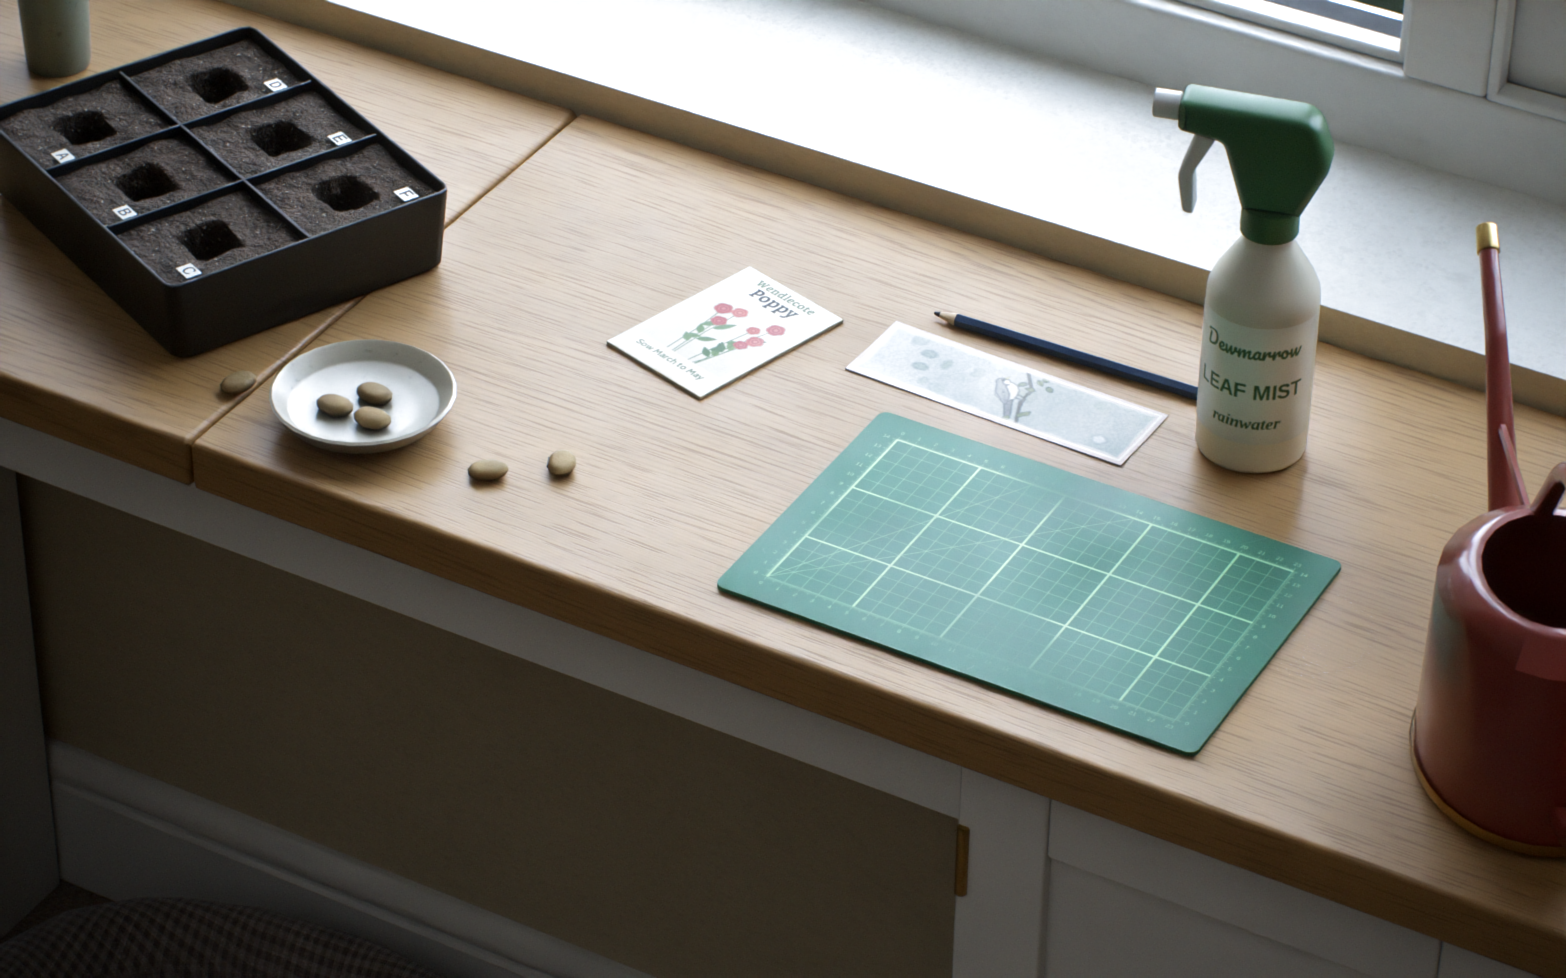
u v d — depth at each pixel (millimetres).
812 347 2440
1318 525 2312
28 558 3119
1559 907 2069
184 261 2419
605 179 2580
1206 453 2354
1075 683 2196
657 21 2690
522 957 3045
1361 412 2397
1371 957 2149
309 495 2332
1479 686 2066
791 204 2560
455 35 2673
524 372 2417
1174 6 2607
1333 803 2128
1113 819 2159
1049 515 2311
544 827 2988
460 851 3045
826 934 2902
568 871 2999
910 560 2277
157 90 2566
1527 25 2506
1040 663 2209
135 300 2434
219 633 3056
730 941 2952
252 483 2350
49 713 3196
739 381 2413
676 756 2888
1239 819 2121
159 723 3139
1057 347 2432
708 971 2979
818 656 2216
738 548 2289
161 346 2433
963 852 2248
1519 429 2386
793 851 2878
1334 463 2358
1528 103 2511
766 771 2853
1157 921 2218
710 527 2303
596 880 2989
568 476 2339
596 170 2588
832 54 2660
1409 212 2524
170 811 3160
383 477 2336
